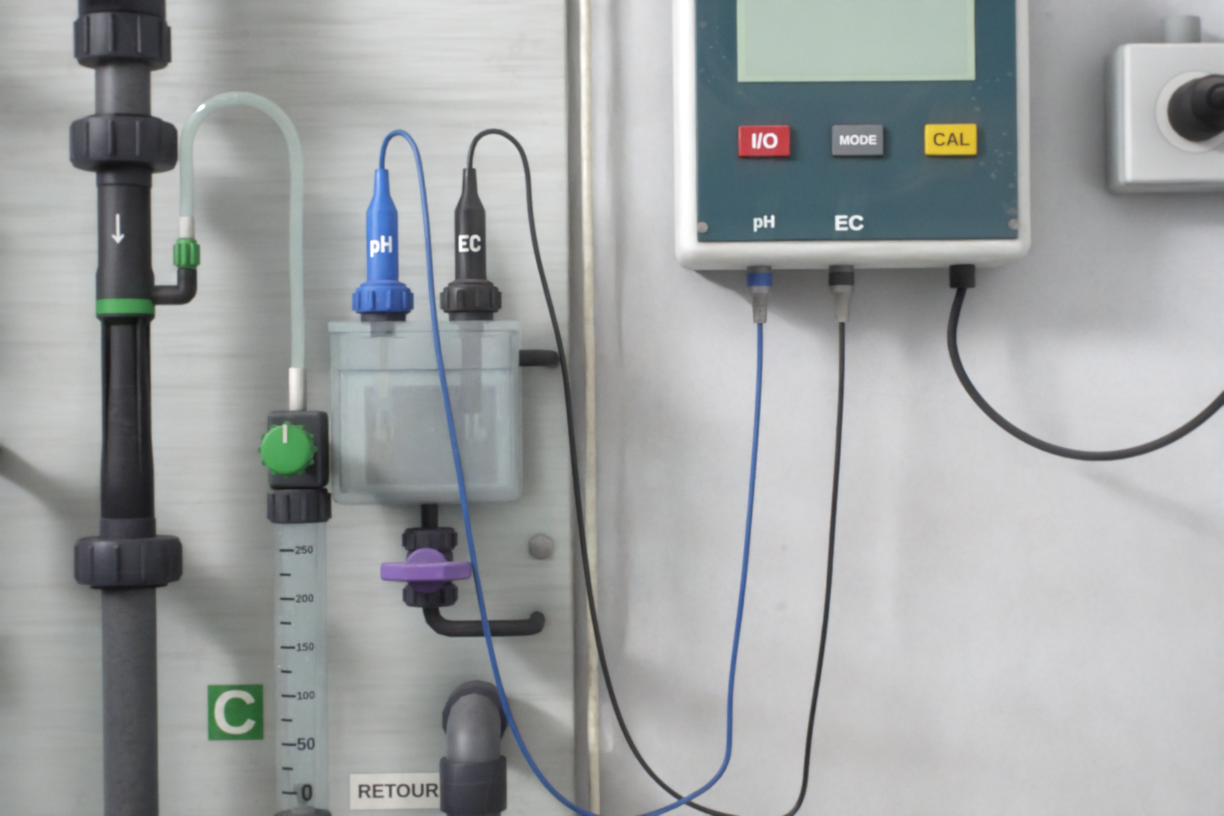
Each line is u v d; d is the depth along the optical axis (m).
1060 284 1.197
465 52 1.178
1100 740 1.197
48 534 1.173
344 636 1.176
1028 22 1.196
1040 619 1.197
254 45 1.175
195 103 1.174
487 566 1.178
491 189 1.178
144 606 1.101
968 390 1.156
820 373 1.194
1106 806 1.197
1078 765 1.197
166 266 1.174
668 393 1.192
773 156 1.116
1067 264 1.197
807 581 1.194
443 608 1.178
